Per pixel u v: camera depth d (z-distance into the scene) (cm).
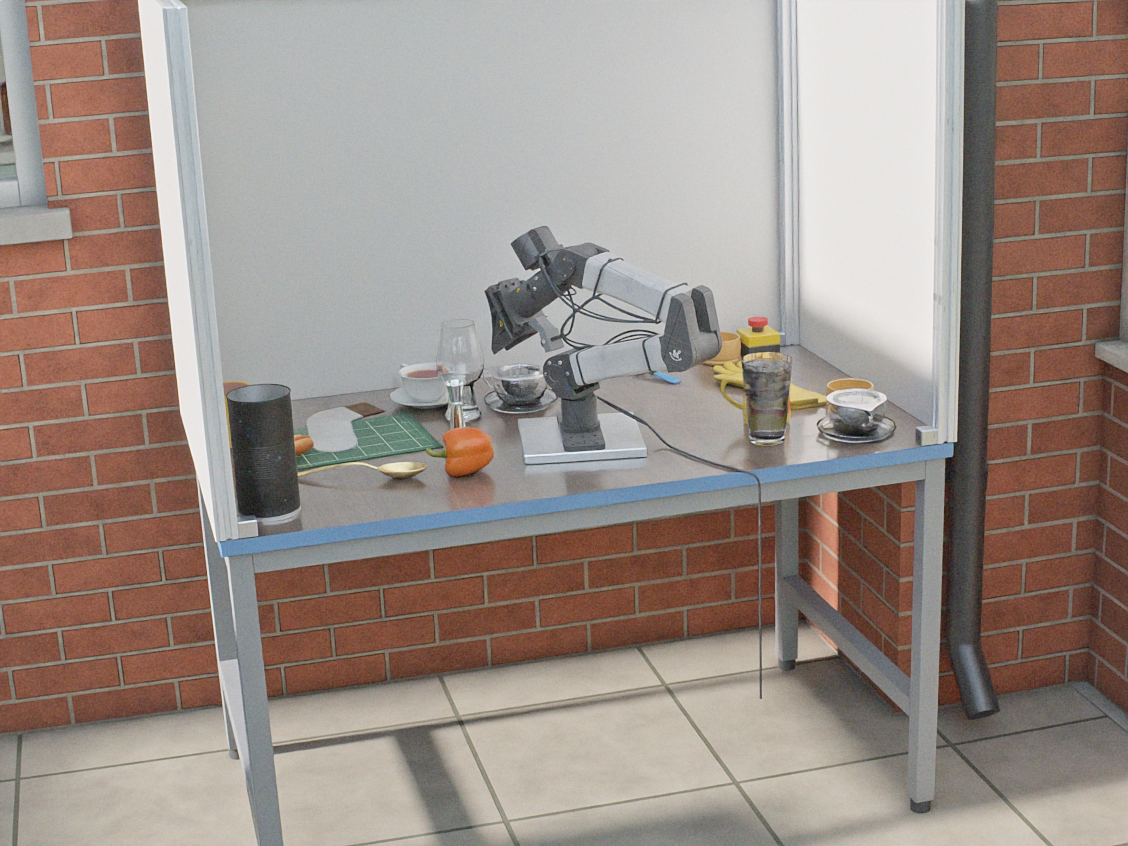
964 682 354.6
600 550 395.5
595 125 348.9
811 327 362.9
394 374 352.5
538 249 308.7
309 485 301.4
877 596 369.9
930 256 307.6
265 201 336.4
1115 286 350.7
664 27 347.0
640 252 358.7
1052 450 357.8
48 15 336.1
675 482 295.8
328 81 333.1
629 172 353.4
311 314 344.8
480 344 355.4
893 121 314.9
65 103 341.5
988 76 322.9
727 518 400.8
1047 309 348.4
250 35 327.0
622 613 401.2
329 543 284.1
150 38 292.2
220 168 332.5
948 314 301.1
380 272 346.0
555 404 338.5
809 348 365.3
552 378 311.7
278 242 339.2
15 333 351.6
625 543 396.5
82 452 361.6
